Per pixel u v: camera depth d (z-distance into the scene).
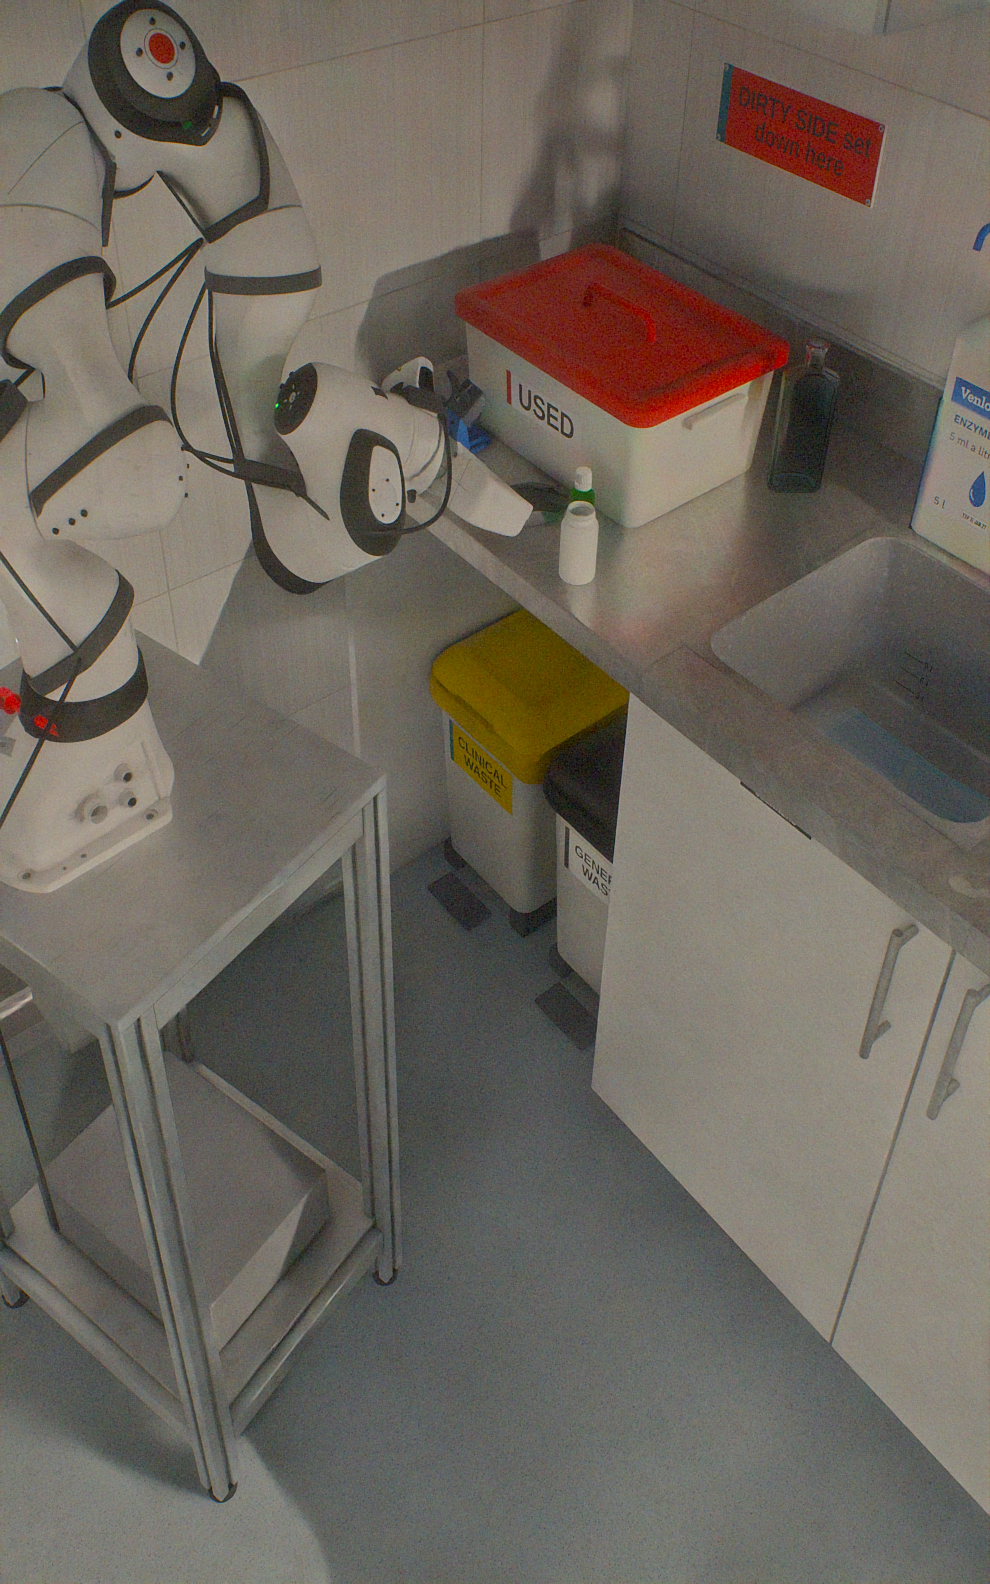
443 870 2.645
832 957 1.582
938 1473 1.884
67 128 1.208
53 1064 2.305
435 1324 2.007
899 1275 1.709
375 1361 1.966
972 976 1.417
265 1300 1.862
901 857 1.397
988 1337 1.615
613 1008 2.027
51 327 1.184
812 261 1.982
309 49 1.754
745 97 1.968
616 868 1.878
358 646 2.273
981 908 1.351
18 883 1.339
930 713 1.873
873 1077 1.605
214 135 1.278
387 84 1.854
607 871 2.183
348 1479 1.853
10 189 1.184
